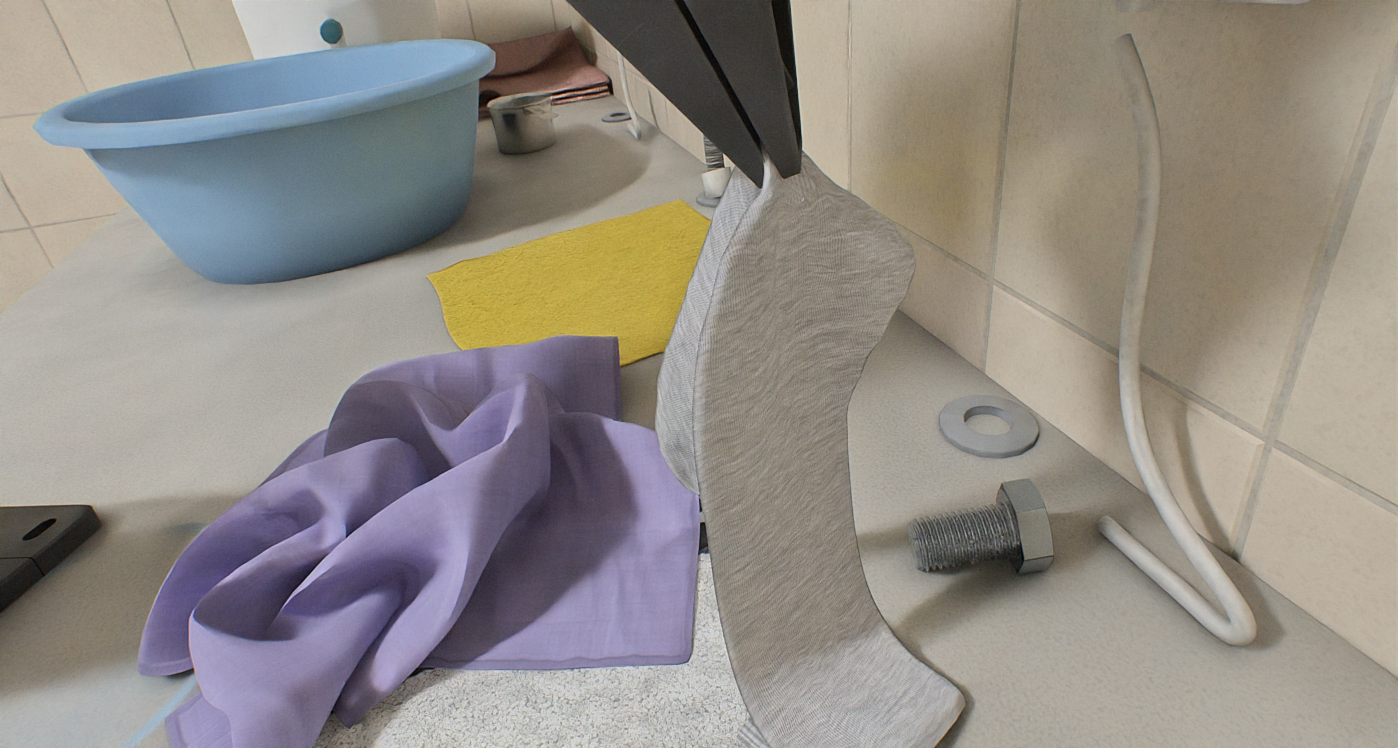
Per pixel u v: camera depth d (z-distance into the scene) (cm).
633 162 82.6
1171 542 29.5
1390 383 22.7
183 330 55.8
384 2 92.4
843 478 24.4
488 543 27.6
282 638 27.7
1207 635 25.9
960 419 36.8
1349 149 22.3
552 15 137.0
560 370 41.0
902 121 43.6
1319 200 23.4
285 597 28.8
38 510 36.5
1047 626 26.7
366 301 57.1
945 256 42.6
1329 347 24.0
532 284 56.6
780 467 22.1
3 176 118.7
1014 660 25.7
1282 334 25.3
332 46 87.4
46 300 63.4
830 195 20.1
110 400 47.6
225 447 41.7
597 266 58.4
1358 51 21.7
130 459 41.6
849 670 24.7
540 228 67.3
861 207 20.8
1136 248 25.4
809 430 22.8
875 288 21.0
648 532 31.9
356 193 59.7
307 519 29.8
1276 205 24.5
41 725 27.5
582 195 74.3
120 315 59.3
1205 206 26.8
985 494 32.8
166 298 61.5
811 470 23.3
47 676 29.3
